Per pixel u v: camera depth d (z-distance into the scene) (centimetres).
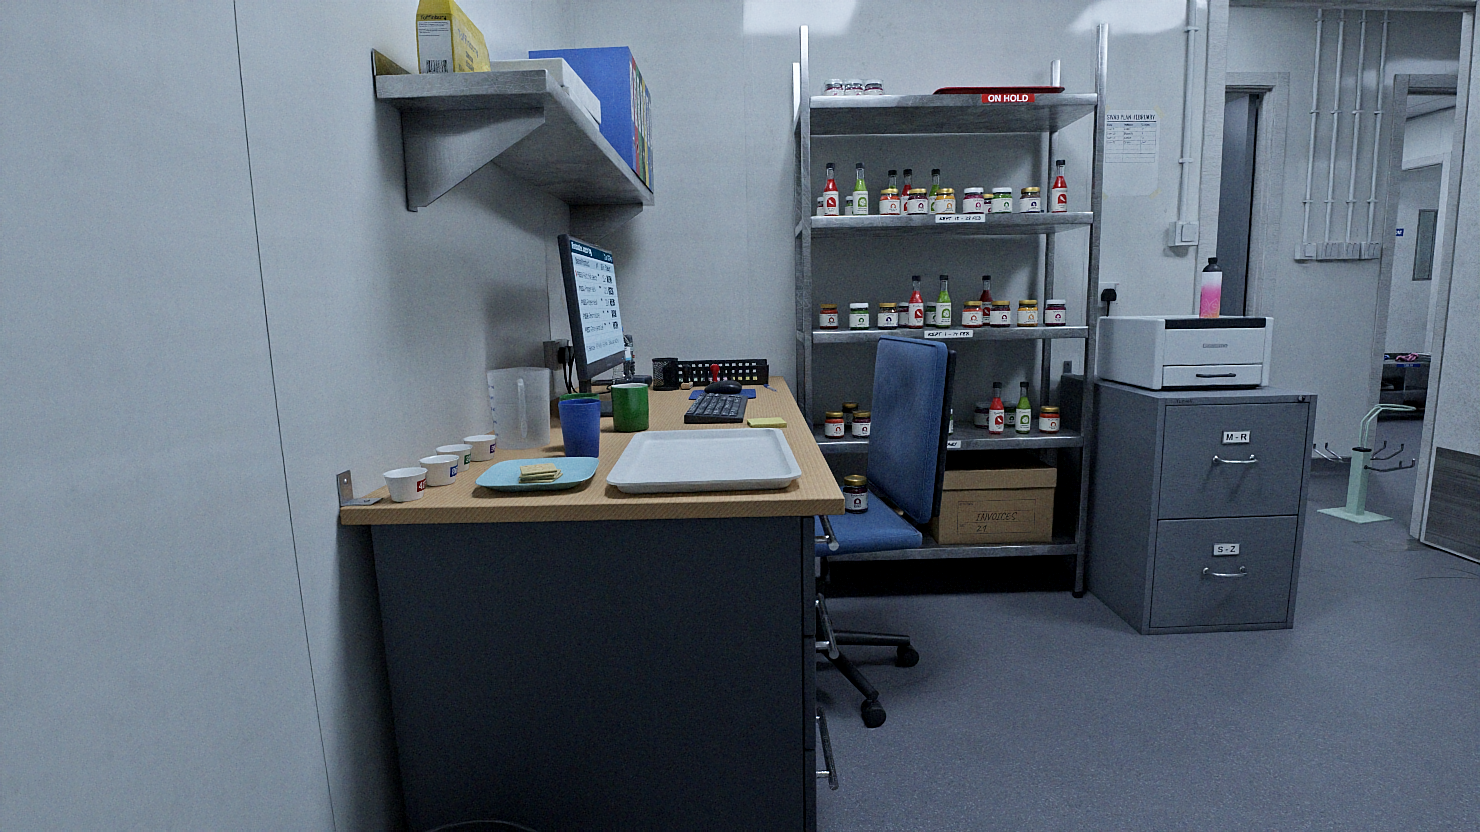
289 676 84.0
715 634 99.2
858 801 139.2
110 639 59.7
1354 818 128.3
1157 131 245.2
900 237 250.3
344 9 98.7
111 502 60.4
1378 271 361.8
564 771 102.3
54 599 54.7
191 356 70.1
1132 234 250.7
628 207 227.8
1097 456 228.8
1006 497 228.3
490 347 155.4
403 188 116.2
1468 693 166.6
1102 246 251.2
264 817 78.4
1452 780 136.7
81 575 57.2
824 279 252.4
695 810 103.4
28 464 53.0
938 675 185.9
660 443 133.8
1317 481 363.4
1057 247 251.2
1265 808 132.4
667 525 96.7
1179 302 254.4
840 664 174.7
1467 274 247.4
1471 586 227.7
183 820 66.7
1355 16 342.4
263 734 78.9
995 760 150.4
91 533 58.3
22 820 51.1
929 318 235.3
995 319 222.2
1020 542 230.6
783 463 111.7
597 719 101.0
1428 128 557.5
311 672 88.4
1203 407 193.8
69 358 56.7
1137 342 213.0
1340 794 134.9
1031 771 146.4
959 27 239.7
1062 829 129.7
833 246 250.6
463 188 141.7
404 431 115.1
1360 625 204.4
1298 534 199.7
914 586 244.5
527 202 184.2
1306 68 346.2
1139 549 204.5
